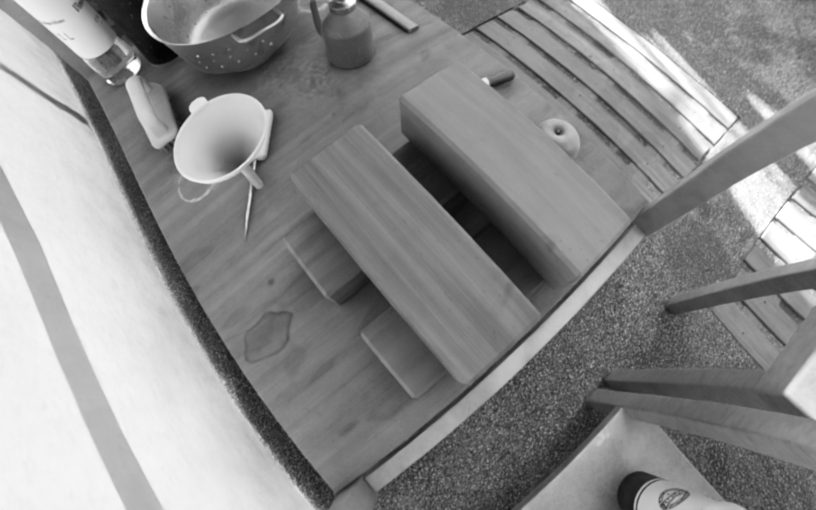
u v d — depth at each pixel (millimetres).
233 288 460
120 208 705
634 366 629
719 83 818
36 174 496
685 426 351
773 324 640
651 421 422
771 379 277
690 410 345
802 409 252
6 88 585
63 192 533
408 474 590
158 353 506
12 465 232
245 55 485
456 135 354
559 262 329
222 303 455
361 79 547
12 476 228
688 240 695
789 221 705
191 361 586
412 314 308
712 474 566
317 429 412
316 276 391
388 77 547
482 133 355
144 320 529
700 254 686
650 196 725
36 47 835
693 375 392
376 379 428
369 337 373
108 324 432
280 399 422
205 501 375
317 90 544
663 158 757
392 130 519
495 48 846
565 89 803
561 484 455
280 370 431
